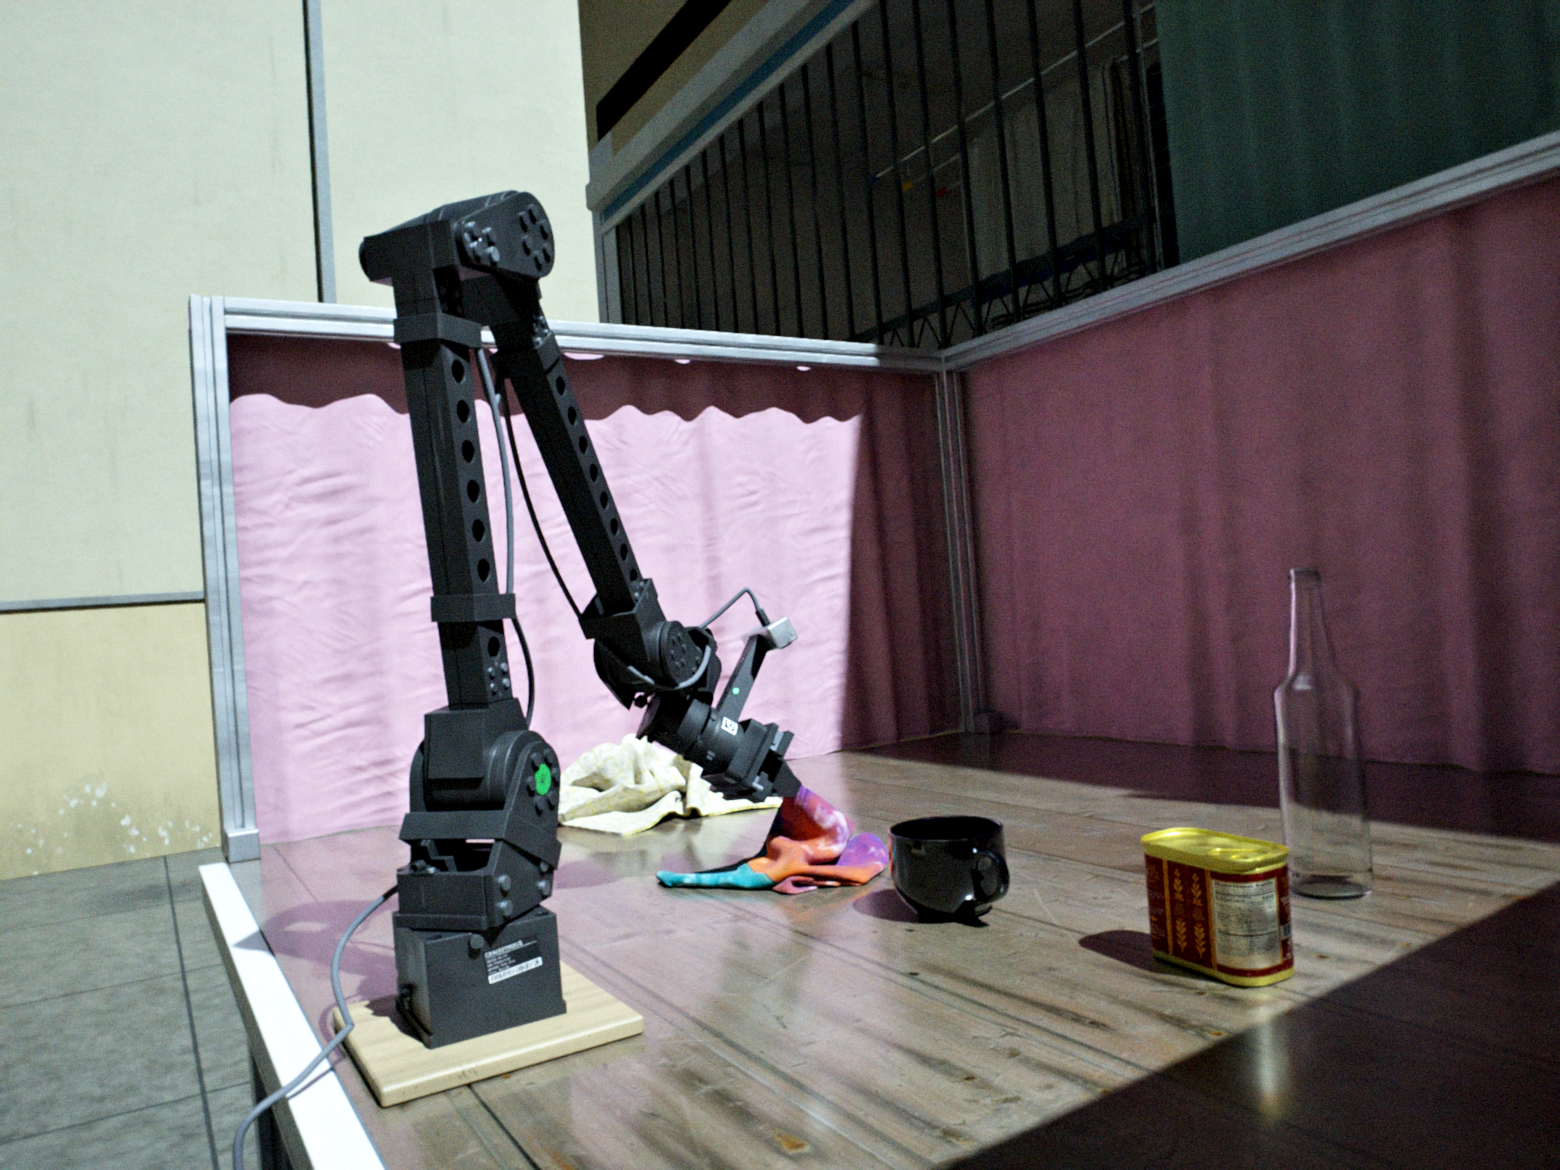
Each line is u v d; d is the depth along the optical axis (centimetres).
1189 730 166.4
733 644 181.3
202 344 137.0
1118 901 89.5
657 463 177.0
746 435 186.2
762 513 186.6
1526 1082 52.8
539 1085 62.3
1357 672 144.4
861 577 197.7
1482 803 112.7
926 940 83.5
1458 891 84.1
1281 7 161.3
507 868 68.9
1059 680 190.0
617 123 380.6
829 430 195.2
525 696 163.6
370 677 151.0
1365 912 81.2
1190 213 177.2
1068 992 70.4
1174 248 285.5
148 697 605.5
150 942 425.8
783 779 107.2
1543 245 121.9
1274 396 151.3
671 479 177.7
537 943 69.5
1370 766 138.3
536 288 83.4
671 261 395.6
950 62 355.0
